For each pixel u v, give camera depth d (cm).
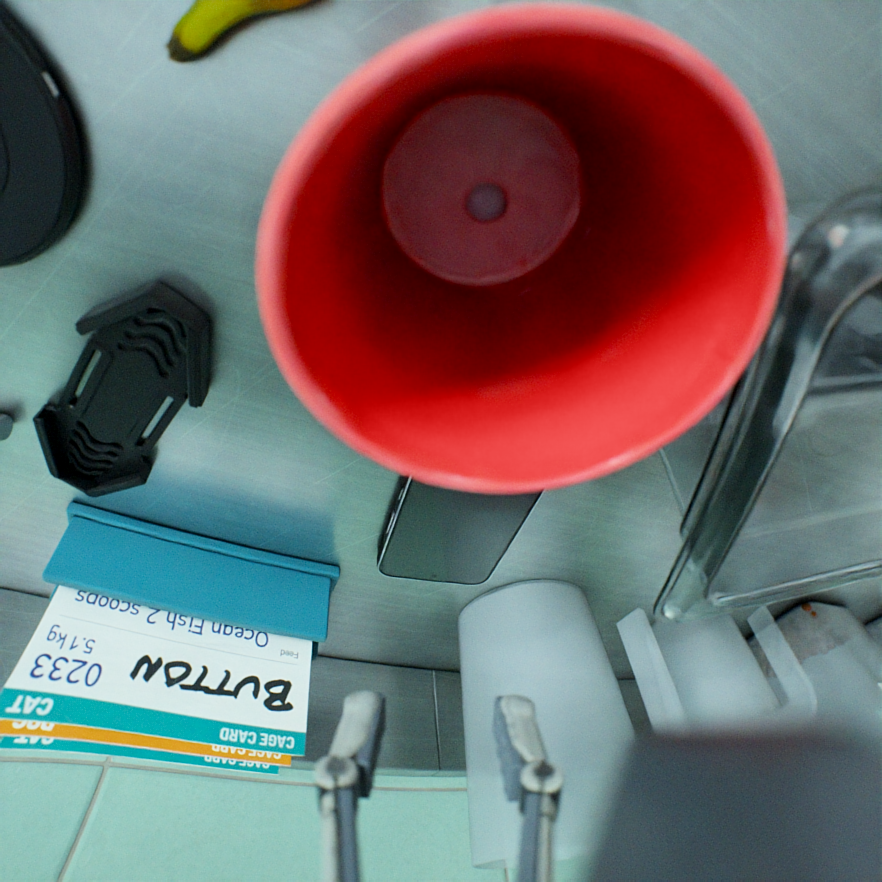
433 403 13.7
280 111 14.6
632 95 9.1
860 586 42.9
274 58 13.5
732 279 10.6
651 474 27.6
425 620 35.6
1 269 16.5
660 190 12.0
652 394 12.8
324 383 10.8
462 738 37.3
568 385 14.5
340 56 13.7
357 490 26.2
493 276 18.4
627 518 30.0
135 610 24.0
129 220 16.1
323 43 13.4
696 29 13.7
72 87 13.1
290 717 23.6
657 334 13.2
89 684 20.2
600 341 14.8
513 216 16.9
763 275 9.6
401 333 14.8
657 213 12.7
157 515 26.3
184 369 20.1
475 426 13.8
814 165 16.8
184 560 26.0
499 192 16.2
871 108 15.5
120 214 15.9
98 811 25.6
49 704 18.9
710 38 13.9
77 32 12.3
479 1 13.0
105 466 23.2
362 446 11.4
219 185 15.9
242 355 20.4
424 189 16.1
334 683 36.9
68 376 20.0
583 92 11.0
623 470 27.1
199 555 26.7
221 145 15.0
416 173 15.7
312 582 28.8
